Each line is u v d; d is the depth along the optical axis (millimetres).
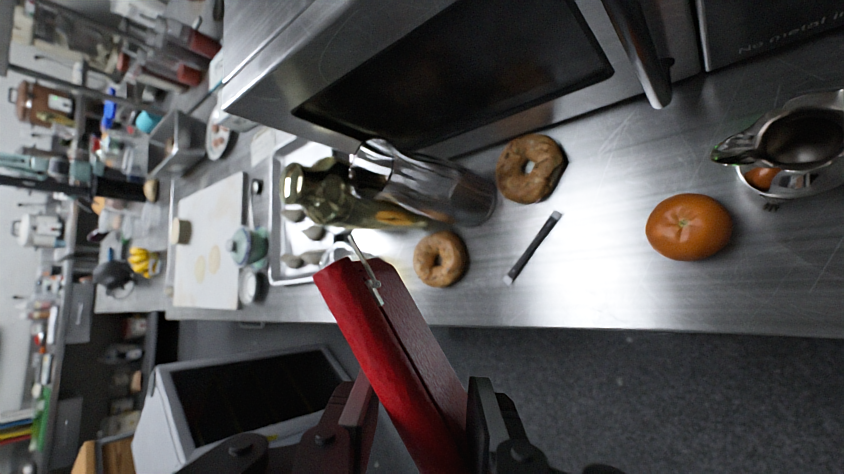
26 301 3533
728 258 349
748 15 286
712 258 356
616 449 1172
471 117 462
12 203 3550
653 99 315
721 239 324
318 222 456
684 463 1062
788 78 335
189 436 1354
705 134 368
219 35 1266
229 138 1132
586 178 438
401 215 521
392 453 1784
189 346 3615
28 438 3213
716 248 328
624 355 1177
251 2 361
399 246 630
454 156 569
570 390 1275
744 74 354
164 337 4121
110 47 3971
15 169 1832
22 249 3556
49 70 3866
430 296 577
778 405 954
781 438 948
